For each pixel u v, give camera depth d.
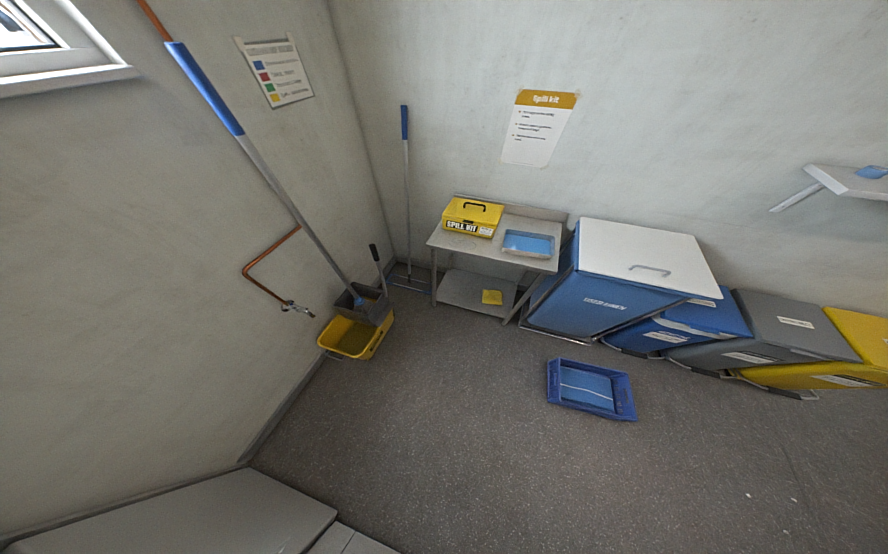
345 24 0.816
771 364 1.193
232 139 0.667
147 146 0.524
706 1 0.569
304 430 1.291
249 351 0.977
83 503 0.638
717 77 0.664
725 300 1.165
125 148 0.497
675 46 0.640
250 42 0.630
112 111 0.466
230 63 0.606
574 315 1.287
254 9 0.614
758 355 1.157
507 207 1.237
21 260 0.430
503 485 1.145
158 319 0.652
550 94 0.807
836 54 0.576
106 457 0.650
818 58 0.589
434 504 1.101
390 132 1.106
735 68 0.641
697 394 1.417
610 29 0.649
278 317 1.061
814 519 1.072
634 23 0.629
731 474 1.175
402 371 1.501
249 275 0.859
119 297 0.565
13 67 0.385
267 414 1.222
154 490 0.801
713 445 1.252
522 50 0.737
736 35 0.596
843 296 1.115
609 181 0.993
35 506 0.555
